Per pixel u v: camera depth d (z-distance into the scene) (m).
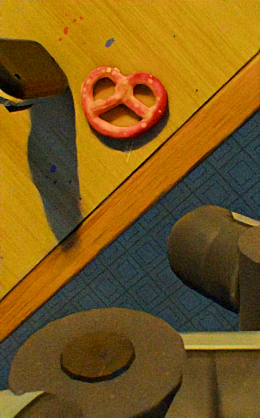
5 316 0.329
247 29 0.239
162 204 1.199
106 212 0.287
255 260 0.088
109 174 0.281
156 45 0.255
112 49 0.263
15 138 0.295
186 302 1.241
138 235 1.239
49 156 0.290
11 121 0.293
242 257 0.091
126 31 0.258
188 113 0.258
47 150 0.290
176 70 0.255
